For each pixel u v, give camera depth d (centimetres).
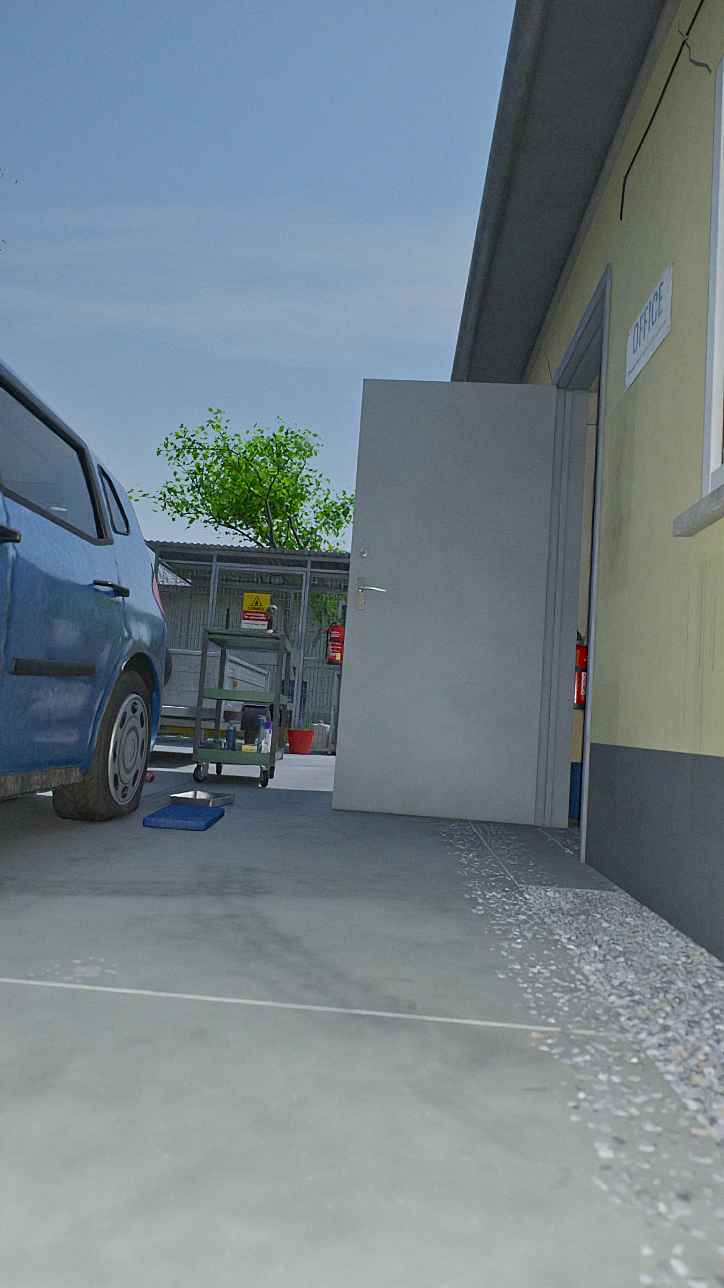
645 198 254.1
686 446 201.1
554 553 381.1
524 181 331.9
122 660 281.8
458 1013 121.0
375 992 127.7
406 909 185.8
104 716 276.7
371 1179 75.6
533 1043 111.5
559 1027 118.2
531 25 248.8
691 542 193.1
